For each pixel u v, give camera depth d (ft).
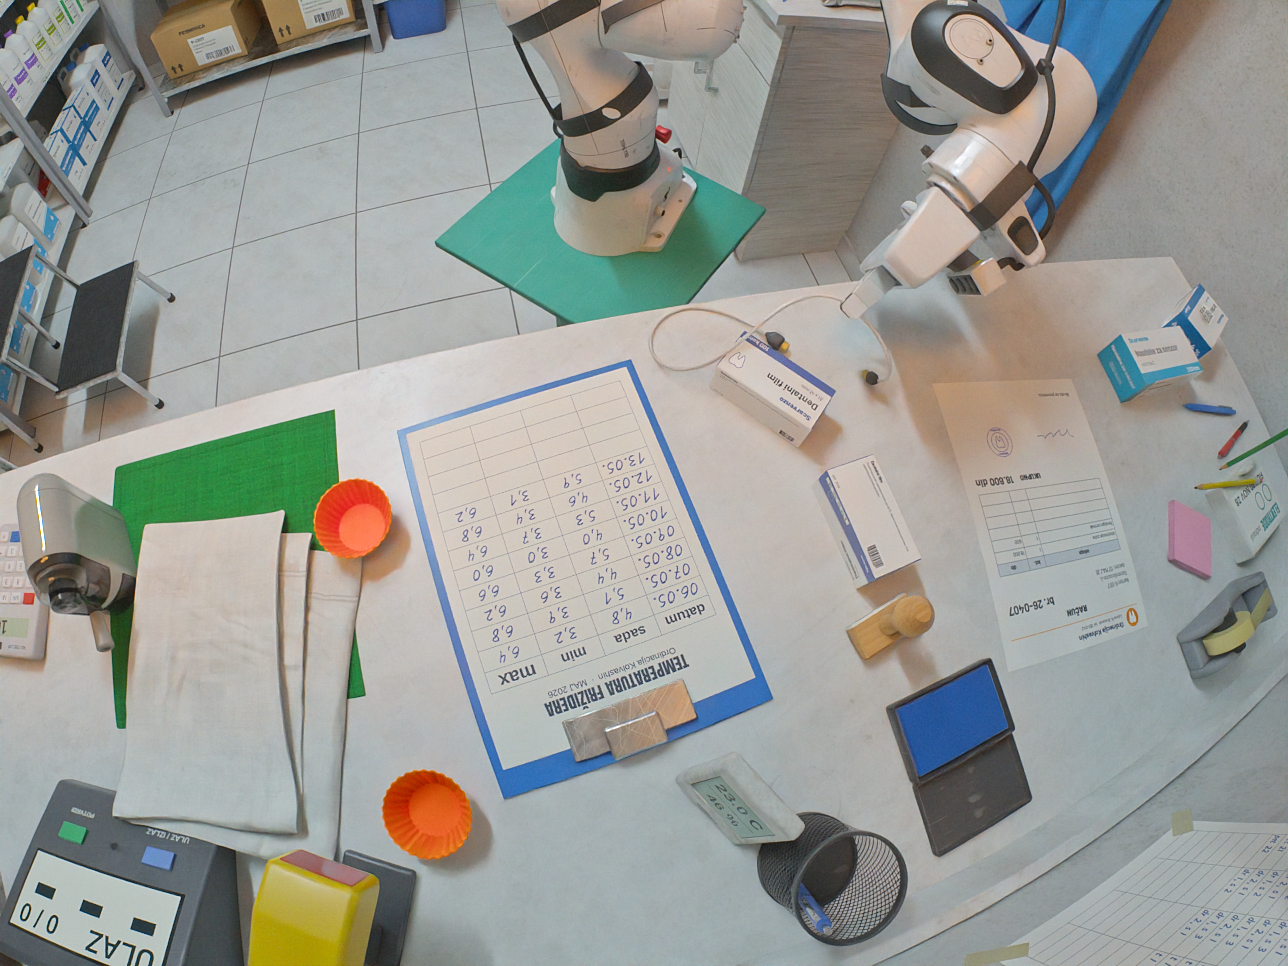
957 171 1.394
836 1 3.356
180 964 0.885
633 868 1.348
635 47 1.706
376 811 1.355
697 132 5.513
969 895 1.181
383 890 1.245
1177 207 2.300
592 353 1.900
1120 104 2.416
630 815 1.402
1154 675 1.579
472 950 1.232
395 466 1.720
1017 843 1.349
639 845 1.373
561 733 1.460
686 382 1.880
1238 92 1.689
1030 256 1.420
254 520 1.611
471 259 2.566
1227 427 2.012
